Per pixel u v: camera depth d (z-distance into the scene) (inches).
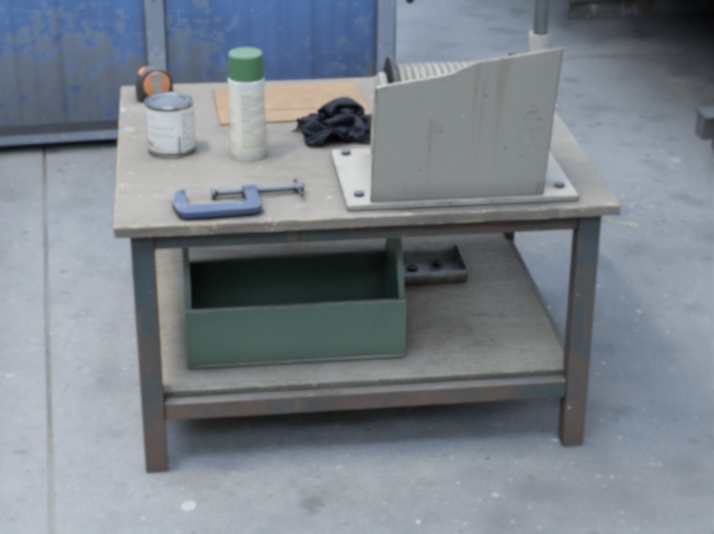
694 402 116.93
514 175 100.81
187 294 107.24
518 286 121.20
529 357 110.71
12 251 141.15
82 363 122.09
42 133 162.06
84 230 145.48
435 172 99.89
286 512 103.54
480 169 100.16
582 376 108.63
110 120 162.88
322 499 104.96
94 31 158.35
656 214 149.42
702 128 156.01
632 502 104.77
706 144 166.73
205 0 159.18
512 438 112.16
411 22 208.27
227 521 102.57
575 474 107.87
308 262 115.32
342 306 108.05
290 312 107.76
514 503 104.61
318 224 99.85
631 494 105.64
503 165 100.17
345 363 109.81
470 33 203.75
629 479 107.33
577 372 108.44
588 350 107.75
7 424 113.66
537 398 117.38
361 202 100.81
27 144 165.98
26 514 103.22
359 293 117.00
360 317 108.62
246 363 109.15
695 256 140.71
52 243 142.78
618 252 141.43
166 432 112.73
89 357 122.98
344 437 112.20
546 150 99.80
